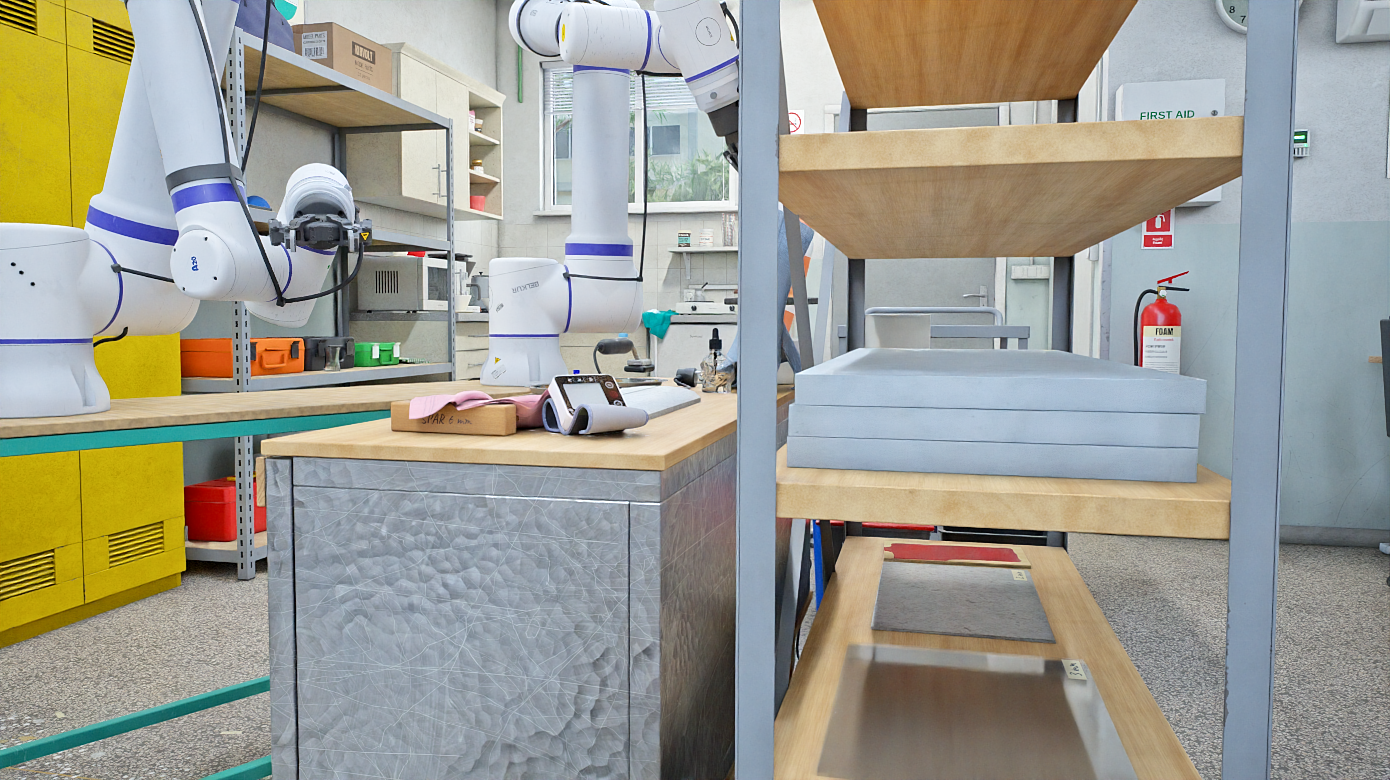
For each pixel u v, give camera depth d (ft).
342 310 15.812
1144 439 2.877
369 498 3.163
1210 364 12.884
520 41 7.069
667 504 3.011
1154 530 2.613
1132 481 2.869
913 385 3.028
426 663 3.147
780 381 6.204
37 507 8.760
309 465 3.207
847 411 3.074
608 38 5.437
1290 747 6.612
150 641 8.724
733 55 5.297
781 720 3.594
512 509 3.048
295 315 5.134
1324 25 12.368
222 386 10.704
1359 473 12.547
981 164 2.667
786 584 4.199
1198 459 12.980
